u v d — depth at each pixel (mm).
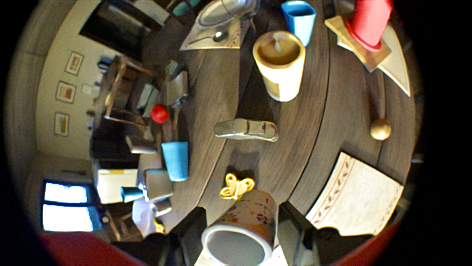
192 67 388
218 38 343
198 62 378
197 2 1453
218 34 337
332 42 164
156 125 436
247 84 274
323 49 179
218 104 305
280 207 59
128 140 342
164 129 404
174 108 394
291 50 127
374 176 74
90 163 2125
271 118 231
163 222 339
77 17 794
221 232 66
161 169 318
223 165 267
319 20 179
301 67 126
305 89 200
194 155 315
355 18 74
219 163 273
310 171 170
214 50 351
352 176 112
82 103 1817
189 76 386
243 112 266
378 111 91
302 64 122
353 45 118
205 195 275
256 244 56
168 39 2267
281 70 125
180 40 1943
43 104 777
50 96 944
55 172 897
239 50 301
